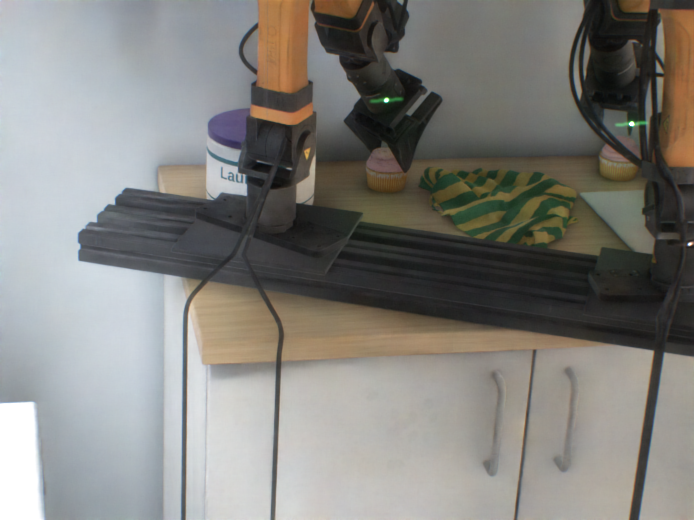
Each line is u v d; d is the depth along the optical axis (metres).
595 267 1.993
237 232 2.023
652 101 1.880
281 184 1.990
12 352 2.441
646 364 1.997
